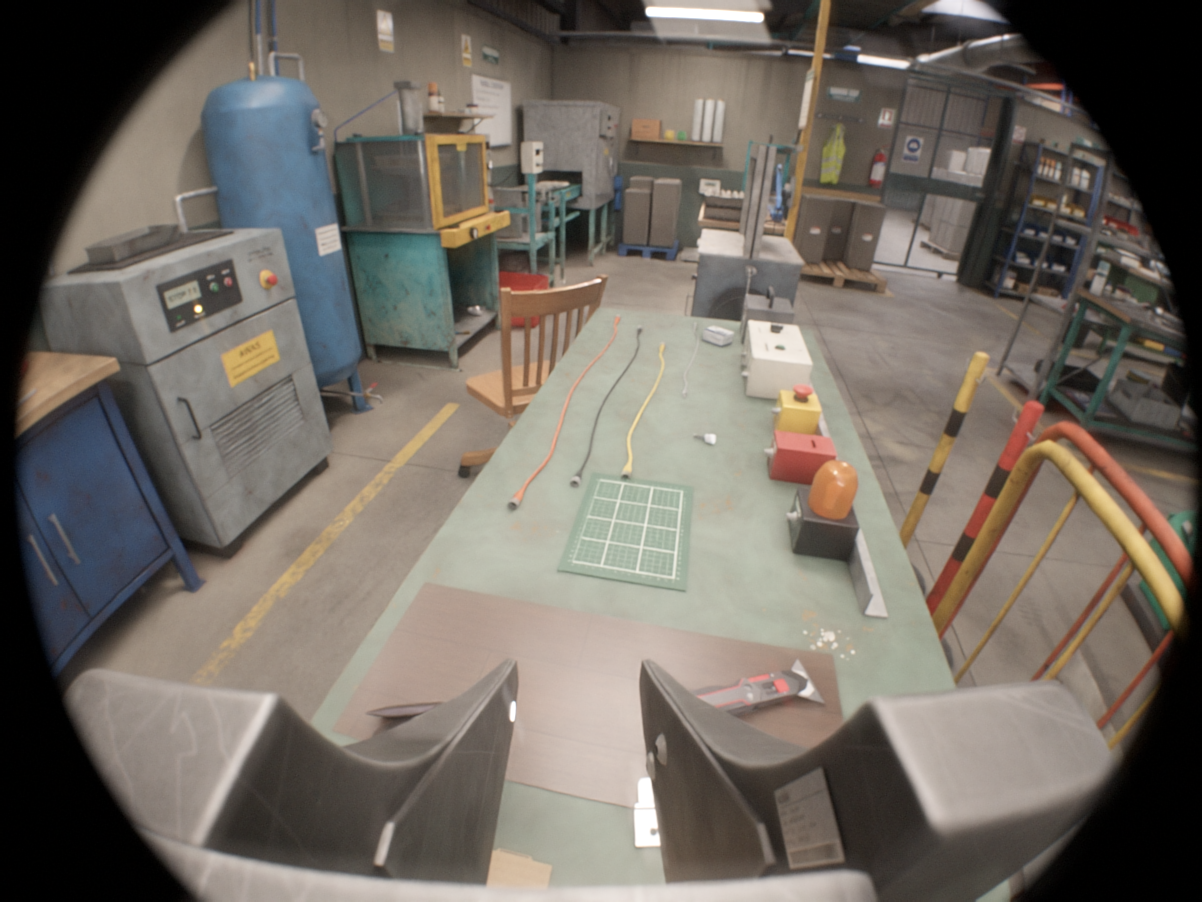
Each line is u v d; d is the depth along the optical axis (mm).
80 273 1363
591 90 6128
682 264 6263
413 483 2294
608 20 9382
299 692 1416
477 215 3372
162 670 1416
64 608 1196
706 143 5974
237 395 1737
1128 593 1777
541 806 448
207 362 1587
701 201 6604
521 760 482
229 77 1960
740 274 2922
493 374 2230
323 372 2361
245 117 1718
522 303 1707
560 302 1782
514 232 4264
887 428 2930
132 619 1558
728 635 620
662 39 5583
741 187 6419
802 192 6296
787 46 5385
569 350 1376
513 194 4099
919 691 556
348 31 2628
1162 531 599
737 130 6074
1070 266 5804
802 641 615
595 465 917
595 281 1838
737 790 63
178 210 1726
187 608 1626
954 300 5724
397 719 508
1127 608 1766
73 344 1395
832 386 1255
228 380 1686
